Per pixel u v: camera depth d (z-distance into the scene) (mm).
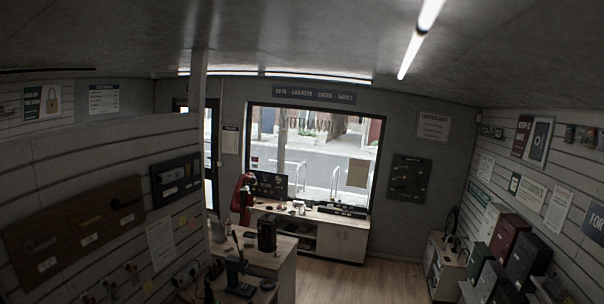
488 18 564
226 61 1916
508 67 980
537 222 1710
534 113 1893
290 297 2392
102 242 861
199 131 1517
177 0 591
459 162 3412
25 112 1454
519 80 1151
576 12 361
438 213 3668
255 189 3943
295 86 3368
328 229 3521
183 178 1416
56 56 903
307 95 3388
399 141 3435
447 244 3311
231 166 3845
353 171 3750
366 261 3844
